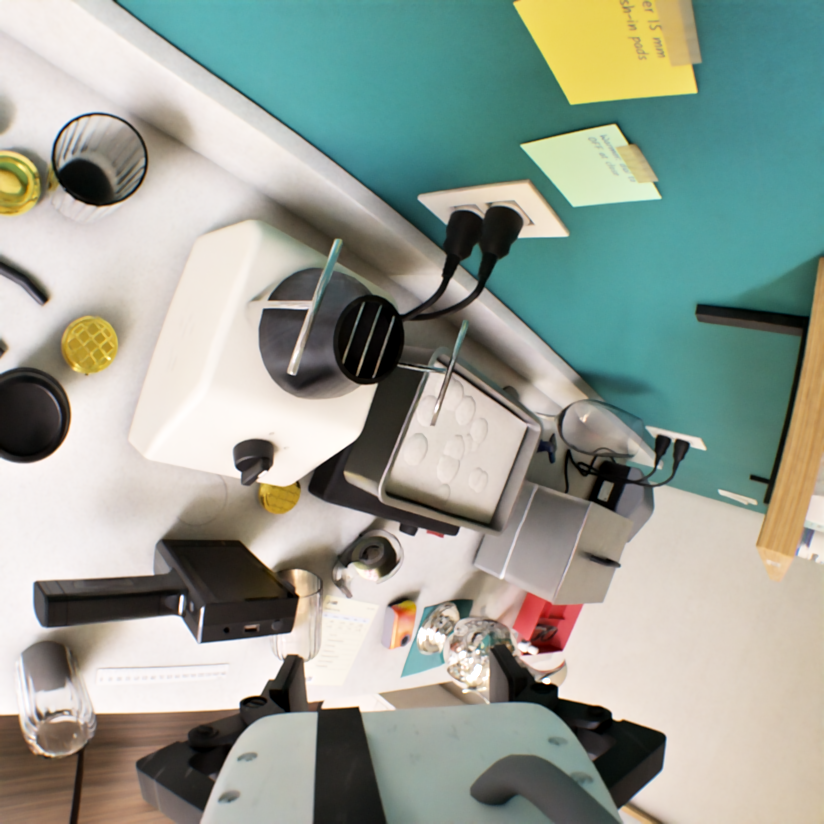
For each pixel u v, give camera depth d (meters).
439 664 0.859
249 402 0.338
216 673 0.533
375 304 0.327
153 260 0.393
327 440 0.406
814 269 0.271
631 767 0.119
